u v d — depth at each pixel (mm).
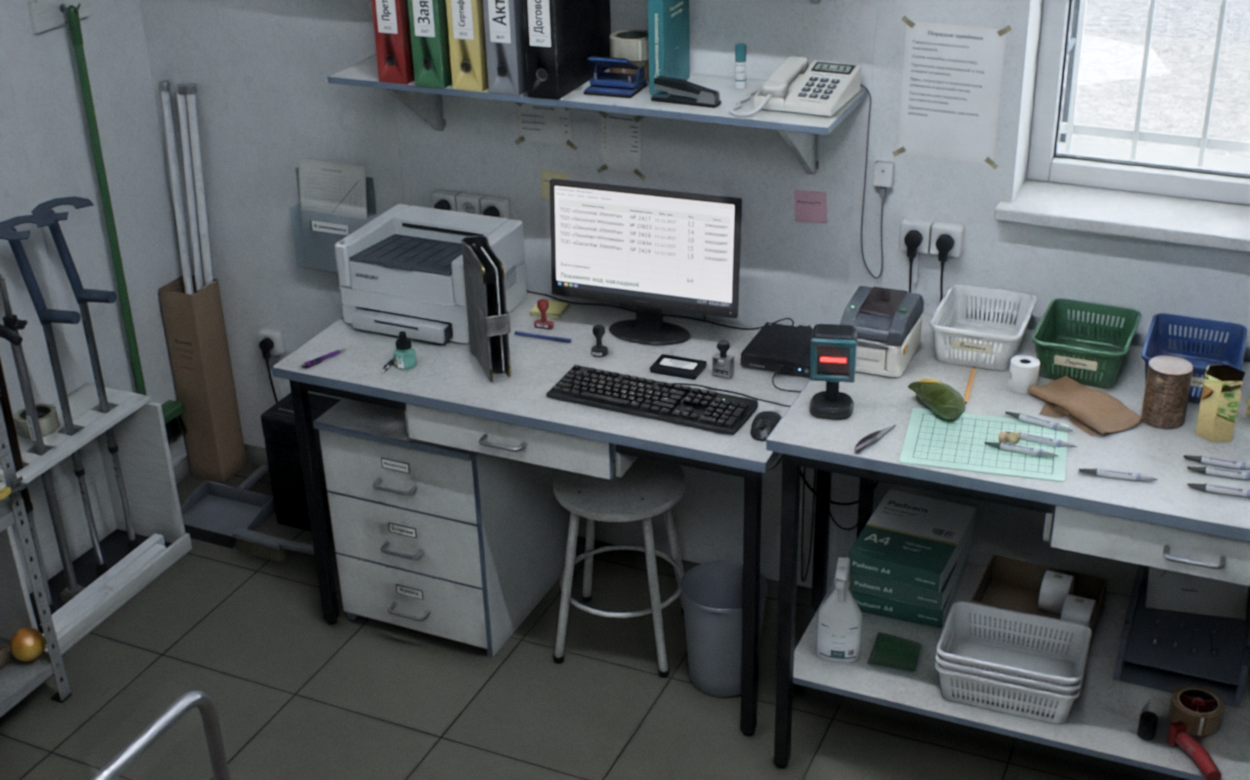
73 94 3879
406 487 3581
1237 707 3106
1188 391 2907
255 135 4072
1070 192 3315
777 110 3173
